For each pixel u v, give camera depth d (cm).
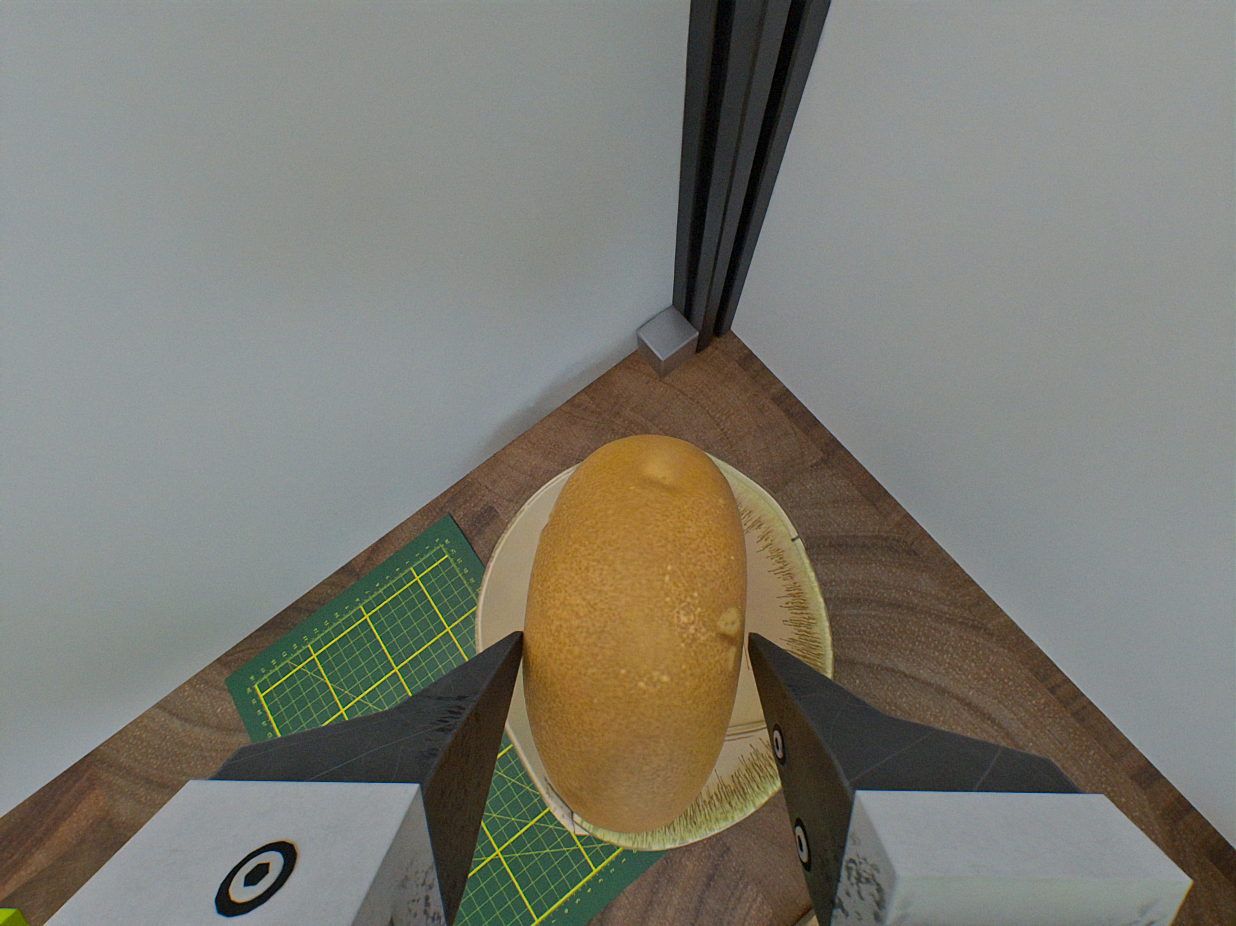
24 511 16.8
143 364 15.4
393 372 23.2
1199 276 13.5
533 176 19.2
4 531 16.9
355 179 15.0
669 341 35.9
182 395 17.1
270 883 5.5
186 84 11.0
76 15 9.3
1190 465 16.8
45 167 10.6
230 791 6.7
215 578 27.4
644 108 20.1
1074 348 17.6
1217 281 13.2
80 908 5.3
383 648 34.8
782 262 28.5
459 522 37.1
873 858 6.2
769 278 30.6
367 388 22.9
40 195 10.9
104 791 33.9
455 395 28.2
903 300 22.8
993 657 31.9
